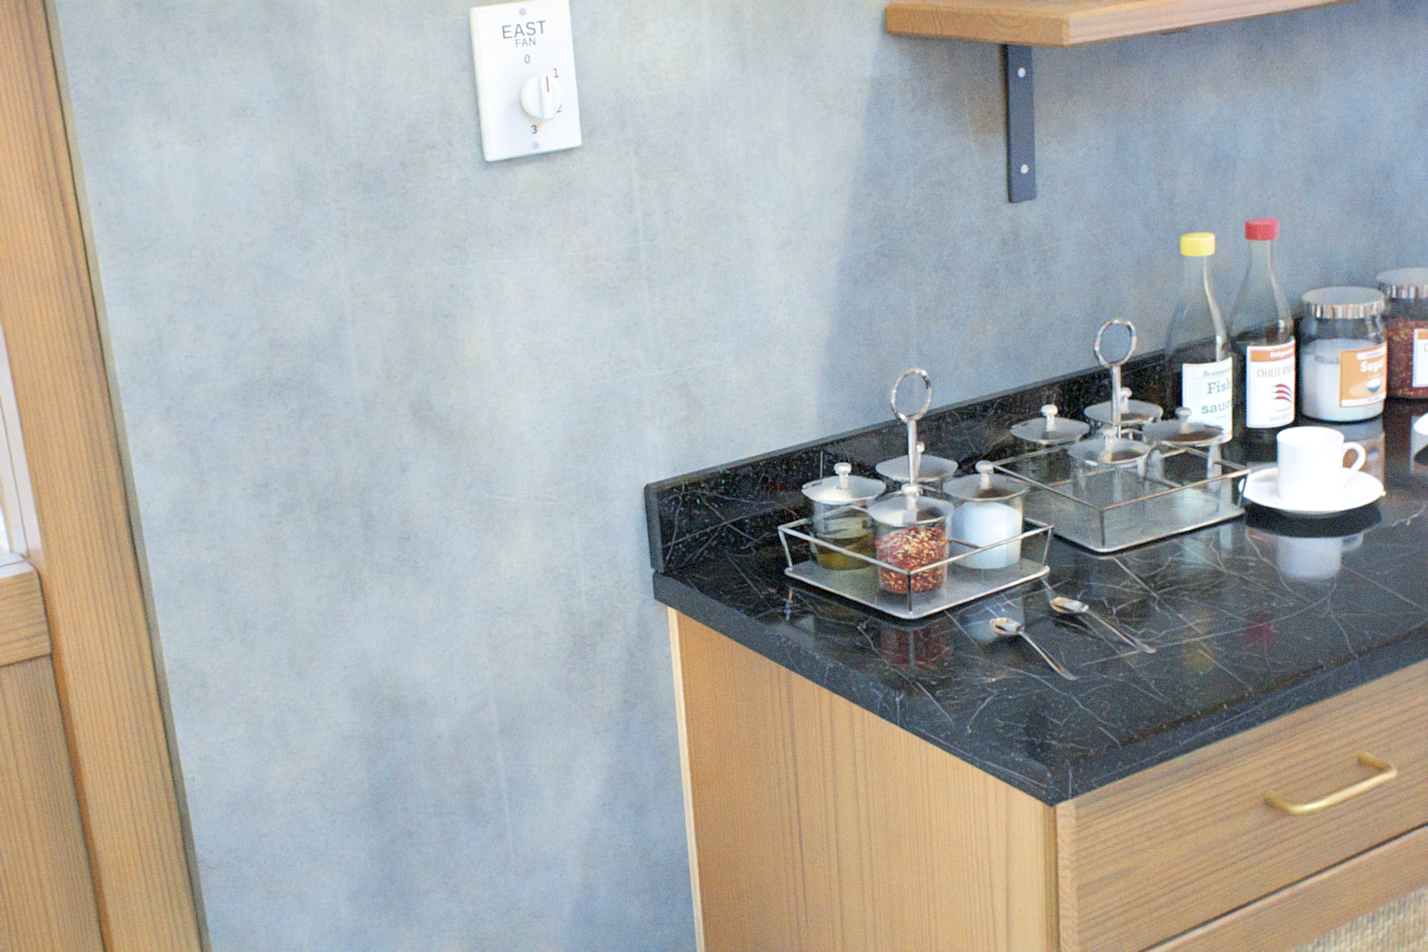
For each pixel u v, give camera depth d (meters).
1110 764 1.455
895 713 1.571
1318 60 2.164
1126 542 1.822
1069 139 2.008
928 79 1.903
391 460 1.699
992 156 1.962
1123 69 2.025
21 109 1.508
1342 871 1.638
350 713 1.730
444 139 1.662
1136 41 2.026
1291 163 2.176
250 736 1.686
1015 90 1.952
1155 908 1.529
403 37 1.624
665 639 1.884
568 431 1.782
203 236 1.574
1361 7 2.181
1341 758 1.606
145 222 1.548
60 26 1.485
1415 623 1.619
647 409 1.819
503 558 1.775
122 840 1.674
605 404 1.795
